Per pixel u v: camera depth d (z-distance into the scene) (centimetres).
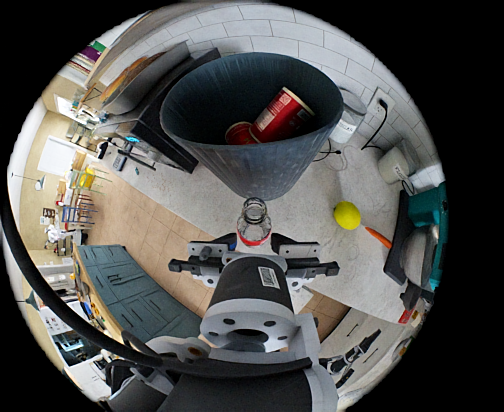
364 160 29.0
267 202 39.3
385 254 24.5
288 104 14.6
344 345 53.9
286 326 5.0
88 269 90.7
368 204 28.7
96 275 93.4
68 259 253.4
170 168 50.8
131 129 19.7
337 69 11.4
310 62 15.2
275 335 5.3
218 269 12.3
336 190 33.0
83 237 230.8
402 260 17.6
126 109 19.7
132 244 177.8
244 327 5.5
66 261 239.2
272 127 18.8
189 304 143.7
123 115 22.5
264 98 22.7
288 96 13.7
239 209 41.6
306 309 106.4
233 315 5.3
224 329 5.8
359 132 28.3
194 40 17.1
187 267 13.4
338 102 8.0
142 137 23.0
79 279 88.9
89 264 97.1
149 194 53.2
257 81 18.2
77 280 93.2
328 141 33.8
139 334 70.3
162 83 19.2
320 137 8.9
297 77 12.5
